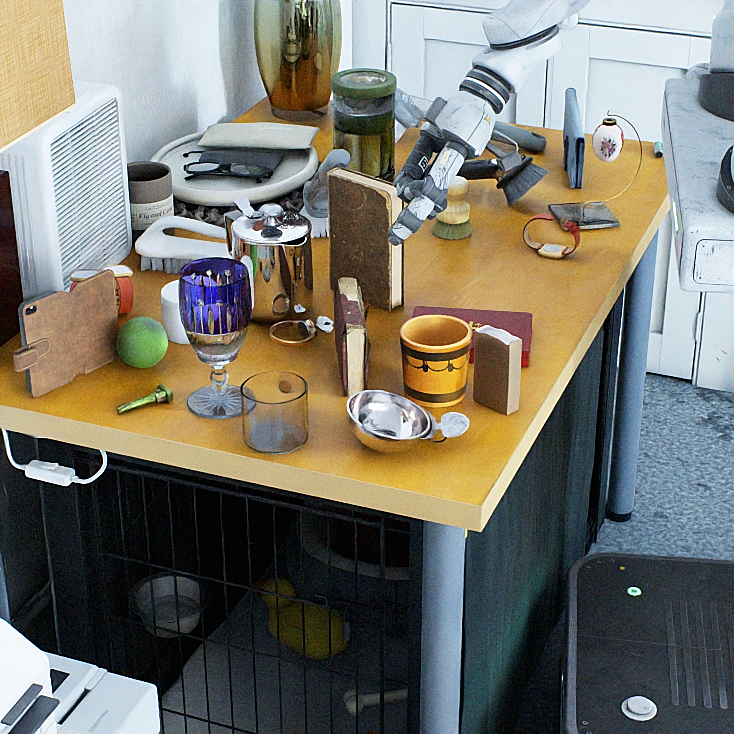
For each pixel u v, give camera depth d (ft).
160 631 8.122
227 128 8.767
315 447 6.332
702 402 11.476
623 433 9.840
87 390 6.731
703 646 7.708
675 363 11.664
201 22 9.236
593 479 9.716
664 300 11.512
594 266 7.783
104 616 7.600
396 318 7.304
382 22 11.311
